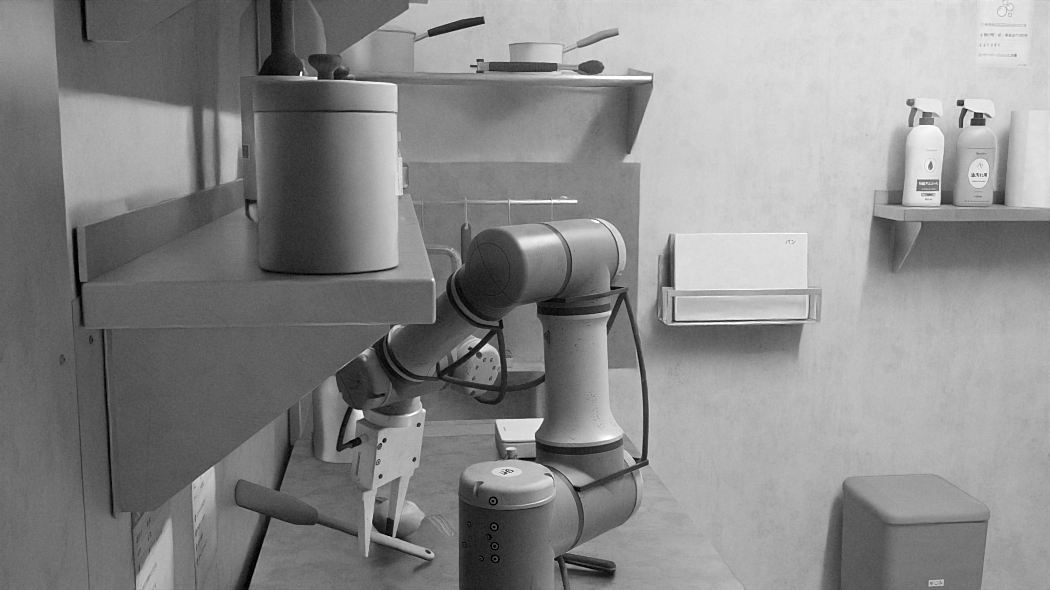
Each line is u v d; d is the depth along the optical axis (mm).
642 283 2552
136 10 682
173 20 952
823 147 2557
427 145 2436
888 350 2660
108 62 732
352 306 672
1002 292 2676
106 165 724
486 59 2423
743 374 2621
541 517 951
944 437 2717
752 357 2617
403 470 1294
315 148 675
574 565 1341
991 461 2745
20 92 553
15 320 541
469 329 1012
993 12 2559
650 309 2565
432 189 2451
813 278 2606
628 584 1285
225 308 662
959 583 2462
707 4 2468
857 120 2558
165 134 913
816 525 2709
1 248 523
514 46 2304
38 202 578
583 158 2487
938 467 2728
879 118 2564
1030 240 2664
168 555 890
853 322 2637
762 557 2704
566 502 990
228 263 747
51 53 604
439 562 1347
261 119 690
